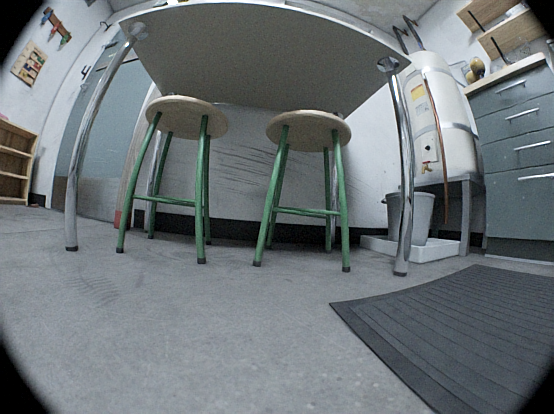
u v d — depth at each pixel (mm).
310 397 84
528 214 225
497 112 324
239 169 852
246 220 850
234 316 207
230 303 241
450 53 689
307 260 560
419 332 144
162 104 371
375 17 1054
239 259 502
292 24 349
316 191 932
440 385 55
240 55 489
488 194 442
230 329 175
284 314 227
